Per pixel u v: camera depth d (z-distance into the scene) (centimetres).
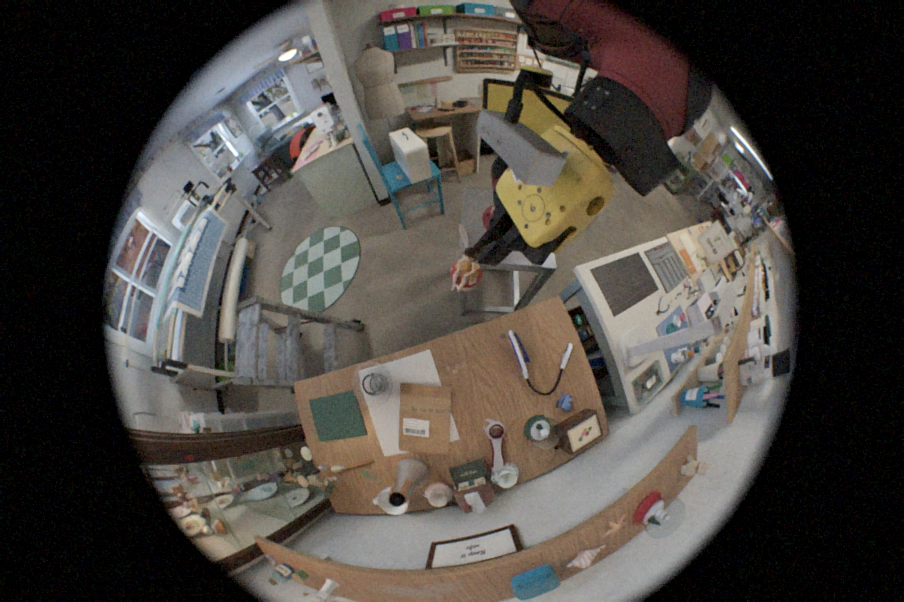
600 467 34.7
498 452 47.0
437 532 31.8
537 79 26.1
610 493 23.5
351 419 52.8
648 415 41.6
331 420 52.6
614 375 60.8
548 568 9.3
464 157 188.7
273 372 133.4
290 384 74.7
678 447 13.5
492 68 104.5
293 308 88.4
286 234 185.3
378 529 34.3
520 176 10.6
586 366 54.3
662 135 5.5
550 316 60.3
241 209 205.4
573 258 151.7
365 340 139.2
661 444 25.7
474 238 76.8
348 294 152.0
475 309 127.6
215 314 147.0
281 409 122.7
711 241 56.9
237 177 180.6
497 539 24.0
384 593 8.3
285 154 219.5
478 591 9.0
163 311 47.8
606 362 64.9
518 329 59.6
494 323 60.7
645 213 171.3
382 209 180.4
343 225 178.0
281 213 202.5
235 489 25.0
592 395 51.1
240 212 203.6
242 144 168.0
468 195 85.2
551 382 53.8
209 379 113.7
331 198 154.9
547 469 45.0
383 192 167.5
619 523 10.7
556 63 90.1
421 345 59.8
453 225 167.4
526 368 55.8
